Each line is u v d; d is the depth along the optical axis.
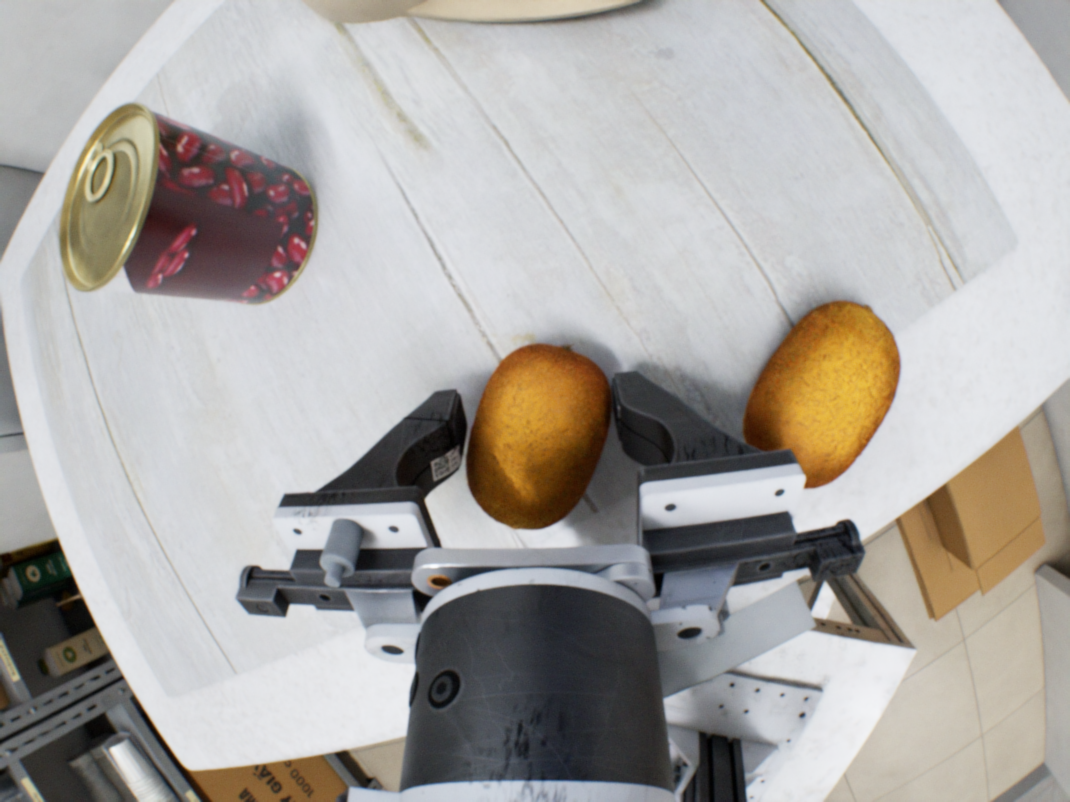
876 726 0.964
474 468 0.195
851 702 0.548
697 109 0.202
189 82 0.266
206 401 0.270
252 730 0.291
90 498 0.312
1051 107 0.154
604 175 0.213
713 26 0.196
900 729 0.947
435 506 0.240
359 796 0.082
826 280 0.195
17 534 0.497
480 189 0.225
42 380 0.324
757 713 0.569
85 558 0.327
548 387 0.182
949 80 0.172
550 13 0.198
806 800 0.565
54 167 0.318
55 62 0.358
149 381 0.282
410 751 0.088
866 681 0.542
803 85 0.189
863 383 0.157
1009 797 0.834
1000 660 0.874
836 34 0.182
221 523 0.274
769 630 0.228
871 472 0.198
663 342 0.213
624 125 0.209
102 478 0.304
